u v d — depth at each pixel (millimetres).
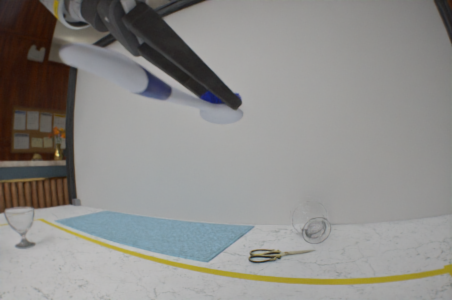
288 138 701
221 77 795
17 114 2478
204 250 524
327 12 632
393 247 392
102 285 337
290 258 447
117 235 638
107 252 503
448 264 245
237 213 771
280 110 711
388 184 570
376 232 504
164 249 533
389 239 439
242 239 602
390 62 556
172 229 715
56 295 271
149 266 438
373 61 581
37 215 842
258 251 507
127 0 156
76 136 1189
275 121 718
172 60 188
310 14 657
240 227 707
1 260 334
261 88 735
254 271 406
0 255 357
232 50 777
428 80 502
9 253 384
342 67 624
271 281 359
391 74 558
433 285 213
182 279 384
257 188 743
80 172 1169
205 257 481
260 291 329
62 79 3188
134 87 115
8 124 2360
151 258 482
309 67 668
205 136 821
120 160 1010
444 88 477
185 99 157
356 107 612
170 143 886
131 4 165
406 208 542
